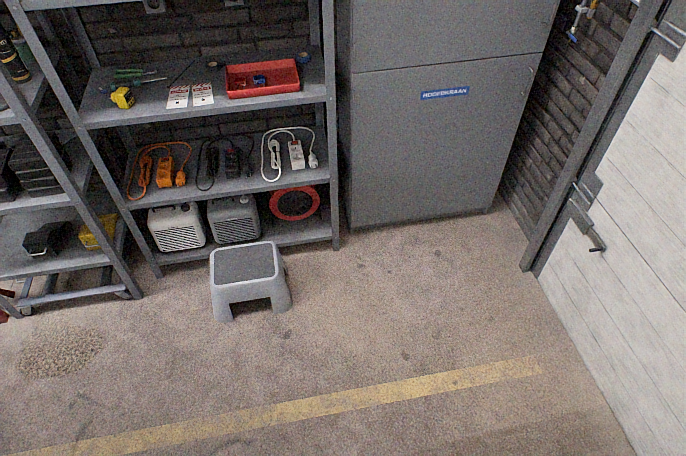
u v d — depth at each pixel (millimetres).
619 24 1529
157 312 2095
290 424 1759
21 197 1659
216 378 1884
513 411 1778
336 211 2095
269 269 1972
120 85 1655
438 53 1676
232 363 1926
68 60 1717
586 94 1739
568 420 1753
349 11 1552
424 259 2270
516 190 2368
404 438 1719
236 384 1866
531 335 1990
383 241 2350
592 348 1828
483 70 1766
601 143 1602
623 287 1601
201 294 2155
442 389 1840
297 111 2120
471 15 1590
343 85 1901
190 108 1594
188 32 1768
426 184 2181
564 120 1894
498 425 1745
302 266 2253
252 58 1813
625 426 1701
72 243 1982
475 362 1913
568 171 1740
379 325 2033
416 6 1531
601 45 1631
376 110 1813
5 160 1616
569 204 1815
